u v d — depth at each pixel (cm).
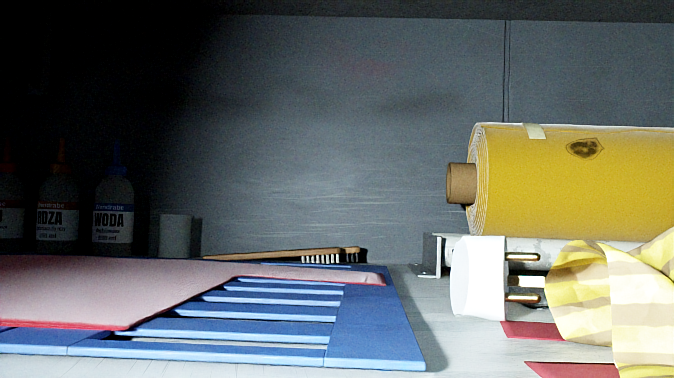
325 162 104.5
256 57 105.8
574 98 103.3
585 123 103.1
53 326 34.5
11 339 31.4
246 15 106.2
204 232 104.8
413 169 103.9
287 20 105.9
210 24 106.4
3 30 95.5
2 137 107.0
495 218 83.0
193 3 101.1
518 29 104.2
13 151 106.8
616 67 103.3
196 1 100.1
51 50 107.3
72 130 106.5
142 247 105.1
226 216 104.8
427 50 104.7
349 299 50.7
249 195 104.8
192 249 104.8
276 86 105.4
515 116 103.6
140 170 105.7
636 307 33.2
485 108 103.9
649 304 32.9
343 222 104.0
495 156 82.4
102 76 106.7
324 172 104.5
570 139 84.0
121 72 106.6
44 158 106.5
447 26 104.7
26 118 107.0
